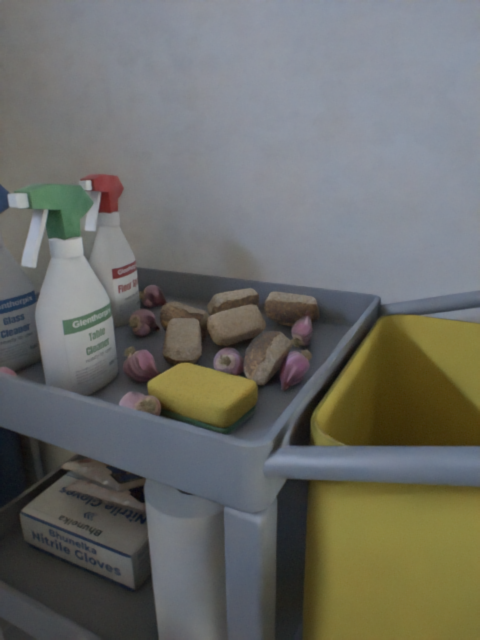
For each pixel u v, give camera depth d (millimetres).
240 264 878
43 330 501
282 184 795
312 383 443
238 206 844
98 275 716
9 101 1015
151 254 965
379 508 366
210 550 497
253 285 800
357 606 405
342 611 415
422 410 688
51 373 516
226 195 848
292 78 736
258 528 372
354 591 402
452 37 628
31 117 1000
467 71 631
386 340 662
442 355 651
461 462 289
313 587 431
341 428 507
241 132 800
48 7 899
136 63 850
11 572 695
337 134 730
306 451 346
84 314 510
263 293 796
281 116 761
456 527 341
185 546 490
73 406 428
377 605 395
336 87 711
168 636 550
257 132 787
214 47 777
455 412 666
